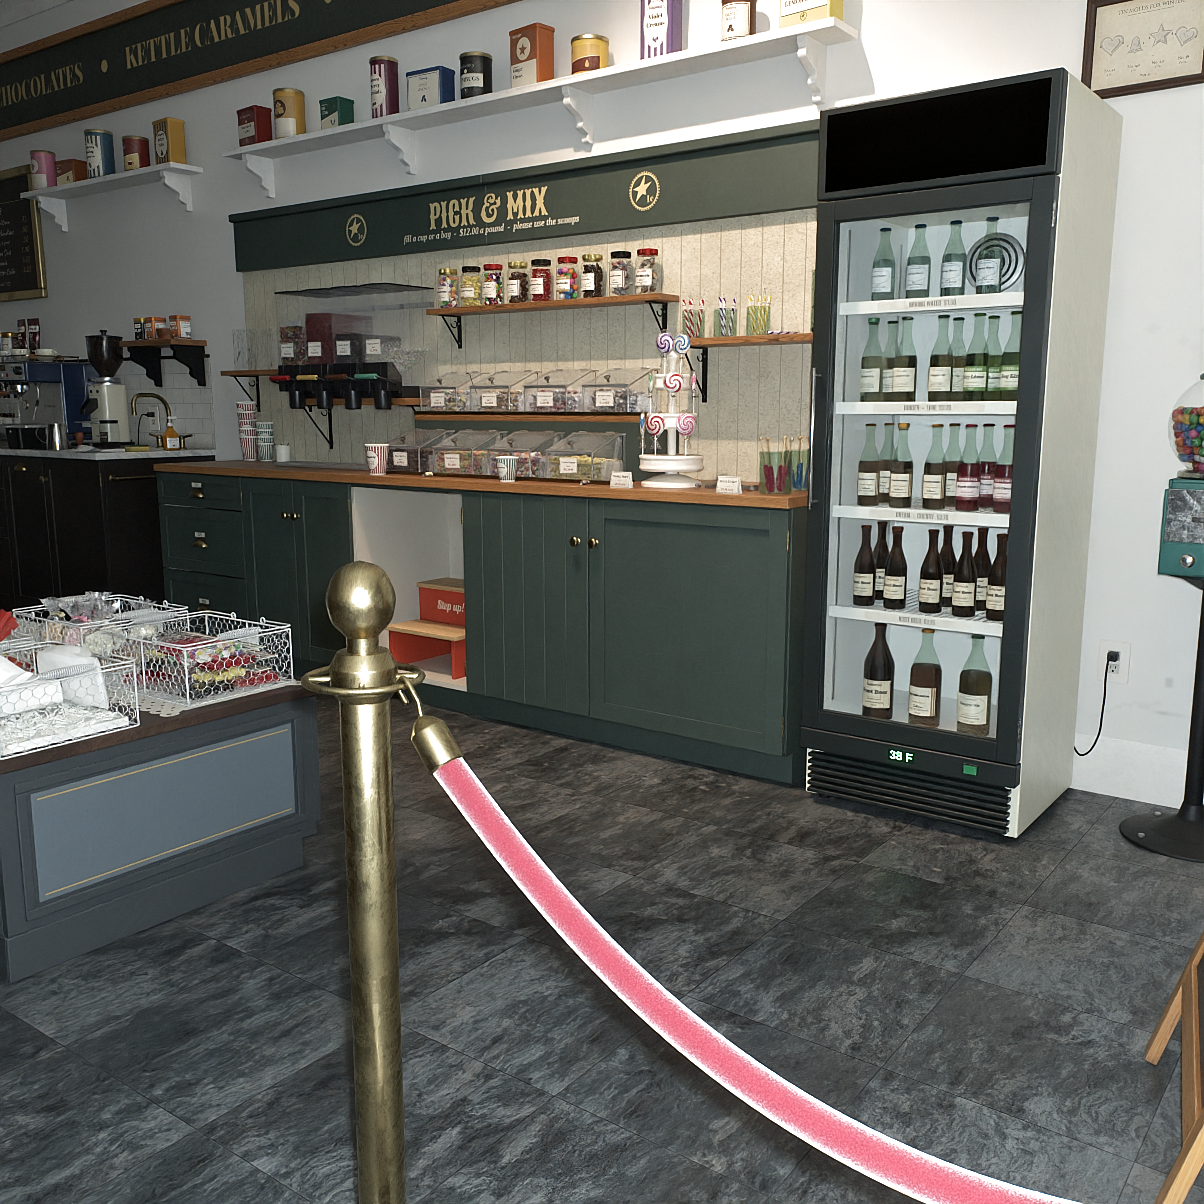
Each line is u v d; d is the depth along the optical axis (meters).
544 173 4.176
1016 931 2.493
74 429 6.052
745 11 3.583
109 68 5.802
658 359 4.062
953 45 3.337
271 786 2.745
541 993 2.230
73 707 2.492
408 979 2.286
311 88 4.973
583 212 4.124
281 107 4.892
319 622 4.602
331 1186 1.688
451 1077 1.955
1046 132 2.644
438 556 4.787
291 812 2.803
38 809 2.288
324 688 1.091
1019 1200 0.793
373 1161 1.211
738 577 3.390
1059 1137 1.800
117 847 2.436
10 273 6.671
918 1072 1.970
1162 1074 1.969
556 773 3.554
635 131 4.022
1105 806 3.264
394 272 4.786
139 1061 2.009
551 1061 2.001
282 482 4.604
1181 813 3.007
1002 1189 0.804
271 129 5.073
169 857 2.545
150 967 2.342
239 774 2.667
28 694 2.394
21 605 5.918
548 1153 1.758
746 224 3.781
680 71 3.825
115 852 2.433
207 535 4.978
